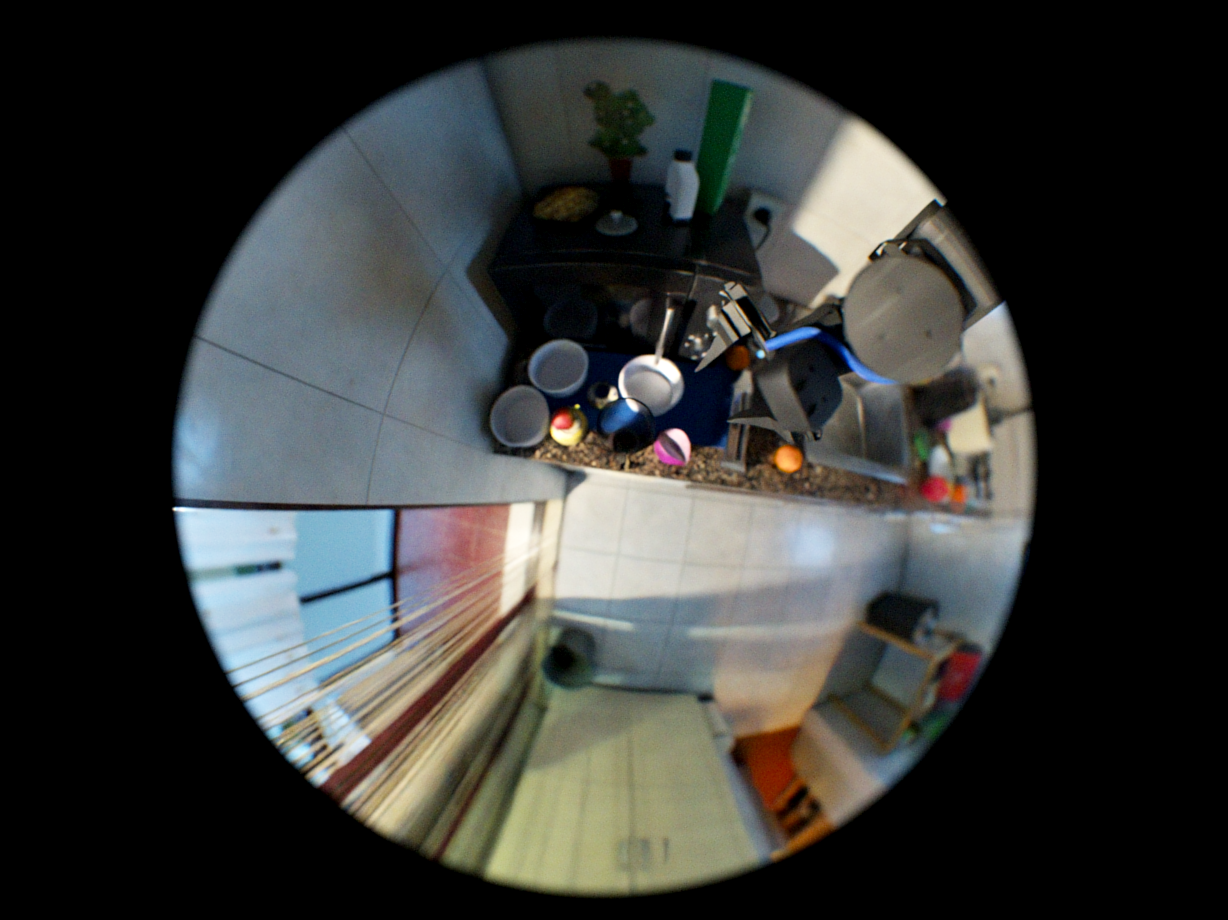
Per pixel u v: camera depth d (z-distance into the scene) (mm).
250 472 81
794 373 103
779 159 185
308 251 78
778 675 1156
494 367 489
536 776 506
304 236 66
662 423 507
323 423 155
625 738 779
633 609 1306
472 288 341
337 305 134
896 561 1171
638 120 184
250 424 78
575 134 221
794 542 1290
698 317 354
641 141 228
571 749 683
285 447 115
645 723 887
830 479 469
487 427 509
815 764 677
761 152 187
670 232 281
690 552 1332
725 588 1288
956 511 397
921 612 700
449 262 266
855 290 63
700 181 230
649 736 793
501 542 1400
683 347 450
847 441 639
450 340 332
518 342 570
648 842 242
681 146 225
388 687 740
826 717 892
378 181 97
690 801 403
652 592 1314
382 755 197
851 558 1230
